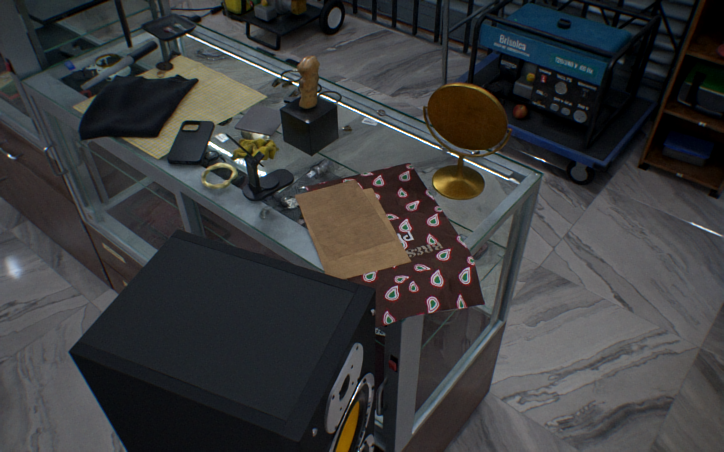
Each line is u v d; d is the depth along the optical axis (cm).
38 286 233.1
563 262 238.6
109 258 200.9
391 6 391.7
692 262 237.8
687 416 190.9
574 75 243.5
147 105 148.9
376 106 150.9
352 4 410.9
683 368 203.4
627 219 255.8
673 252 241.8
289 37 377.7
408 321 104.8
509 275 151.2
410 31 381.4
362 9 405.1
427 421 145.7
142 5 414.0
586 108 248.5
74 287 232.7
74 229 209.7
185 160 133.3
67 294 230.1
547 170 280.0
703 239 246.7
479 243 116.8
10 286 233.3
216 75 160.6
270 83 338.5
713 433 186.7
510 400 195.7
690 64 260.9
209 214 196.9
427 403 145.6
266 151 131.6
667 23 277.6
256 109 148.0
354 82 338.1
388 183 128.2
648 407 193.3
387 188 127.1
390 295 106.2
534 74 273.5
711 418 190.3
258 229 119.7
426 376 152.5
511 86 295.5
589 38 249.6
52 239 240.2
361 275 109.7
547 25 258.5
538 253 242.3
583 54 243.5
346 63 353.5
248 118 145.2
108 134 141.0
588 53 242.4
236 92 155.0
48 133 171.5
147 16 401.6
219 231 190.0
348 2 411.3
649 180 273.9
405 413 128.0
